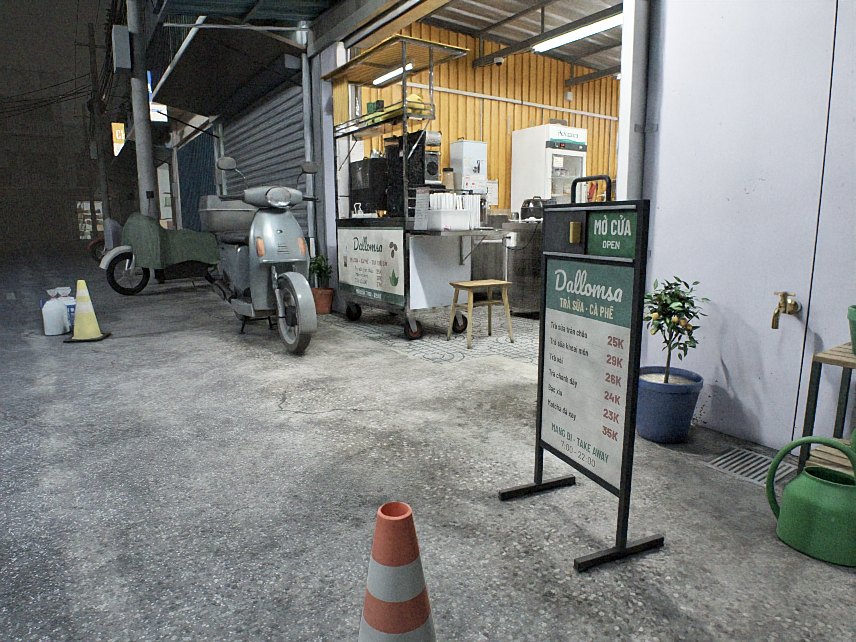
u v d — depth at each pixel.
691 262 2.178
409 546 0.730
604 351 1.354
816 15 1.707
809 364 1.846
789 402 1.914
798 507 1.342
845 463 1.555
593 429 1.415
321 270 5.000
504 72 6.352
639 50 2.203
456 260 3.924
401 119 3.631
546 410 1.618
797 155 1.808
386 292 3.959
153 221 6.434
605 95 7.393
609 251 1.310
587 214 1.377
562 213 1.459
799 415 1.889
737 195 1.995
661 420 2.018
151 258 6.375
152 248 6.358
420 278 3.770
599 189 7.565
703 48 2.036
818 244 1.785
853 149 1.669
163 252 6.541
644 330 2.397
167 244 6.656
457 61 5.953
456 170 5.952
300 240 3.638
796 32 1.763
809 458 1.596
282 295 3.569
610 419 1.349
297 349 3.426
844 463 1.556
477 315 4.918
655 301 2.173
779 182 1.867
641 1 2.169
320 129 5.107
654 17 2.189
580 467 1.470
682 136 2.150
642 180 2.331
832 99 1.701
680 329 1.959
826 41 1.694
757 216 1.942
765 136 1.888
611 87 7.439
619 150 2.287
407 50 3.681
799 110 1.786
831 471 1.365
